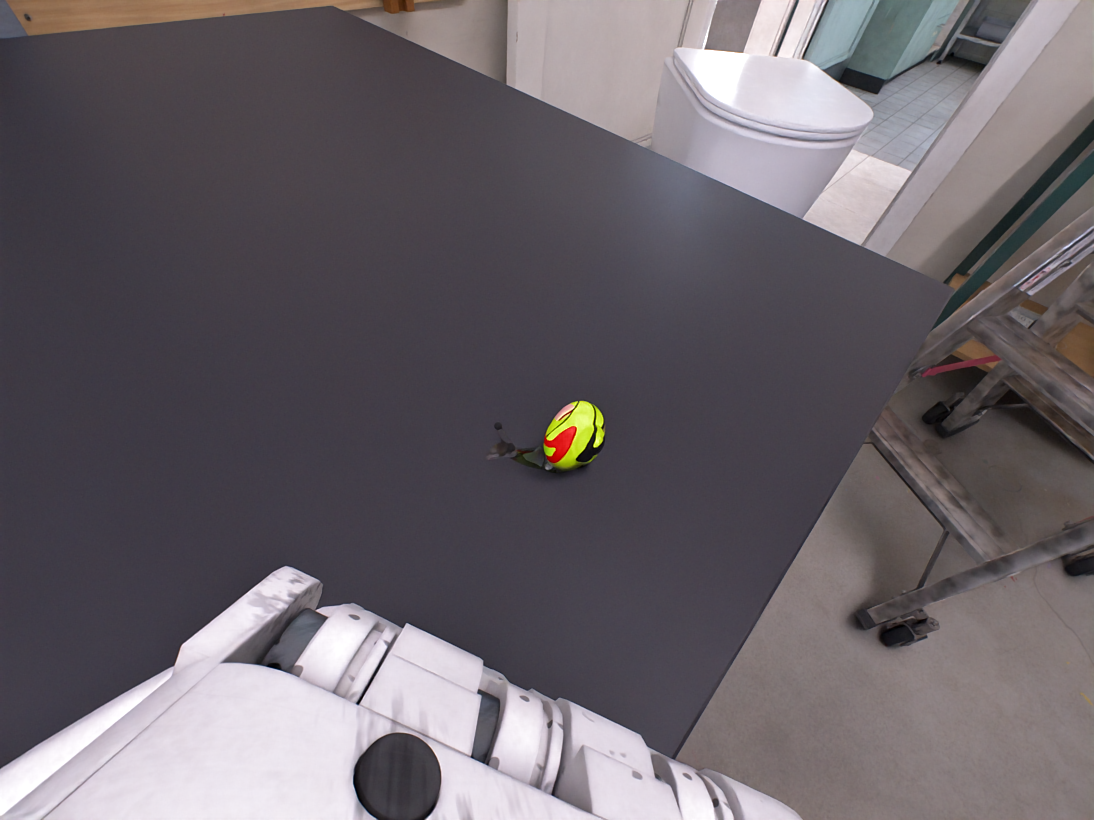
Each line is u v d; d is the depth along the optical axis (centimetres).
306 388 23.6
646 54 168.0
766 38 268.9
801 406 26.1
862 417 26.0
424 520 19.8
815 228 39.1
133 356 23.8
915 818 81.1
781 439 24.4
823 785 82.8
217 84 45.6
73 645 15.8
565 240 34.3
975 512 86.9
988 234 151.5
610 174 41.6
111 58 47.1
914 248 173.3
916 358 90.9
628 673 16.9
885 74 338.3
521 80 134.9
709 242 36.0
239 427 21.8
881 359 29.3
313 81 48.4
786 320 30.8
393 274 29.9
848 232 210.5
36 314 24.9
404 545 19.1
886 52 331.7
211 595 17.2
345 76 50.1
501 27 137.2
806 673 94.0
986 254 160.5
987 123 143.4
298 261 29.8
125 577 17.3
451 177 38.5
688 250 35.0
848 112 124.1
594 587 18.7
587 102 161.1
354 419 22.7
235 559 18.1
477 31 132.5
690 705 16.5
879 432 97.2
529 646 17.2
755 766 83.6
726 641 17.9
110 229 30.0
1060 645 102.5
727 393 26.2
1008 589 109.6
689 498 21.7
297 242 31.0
